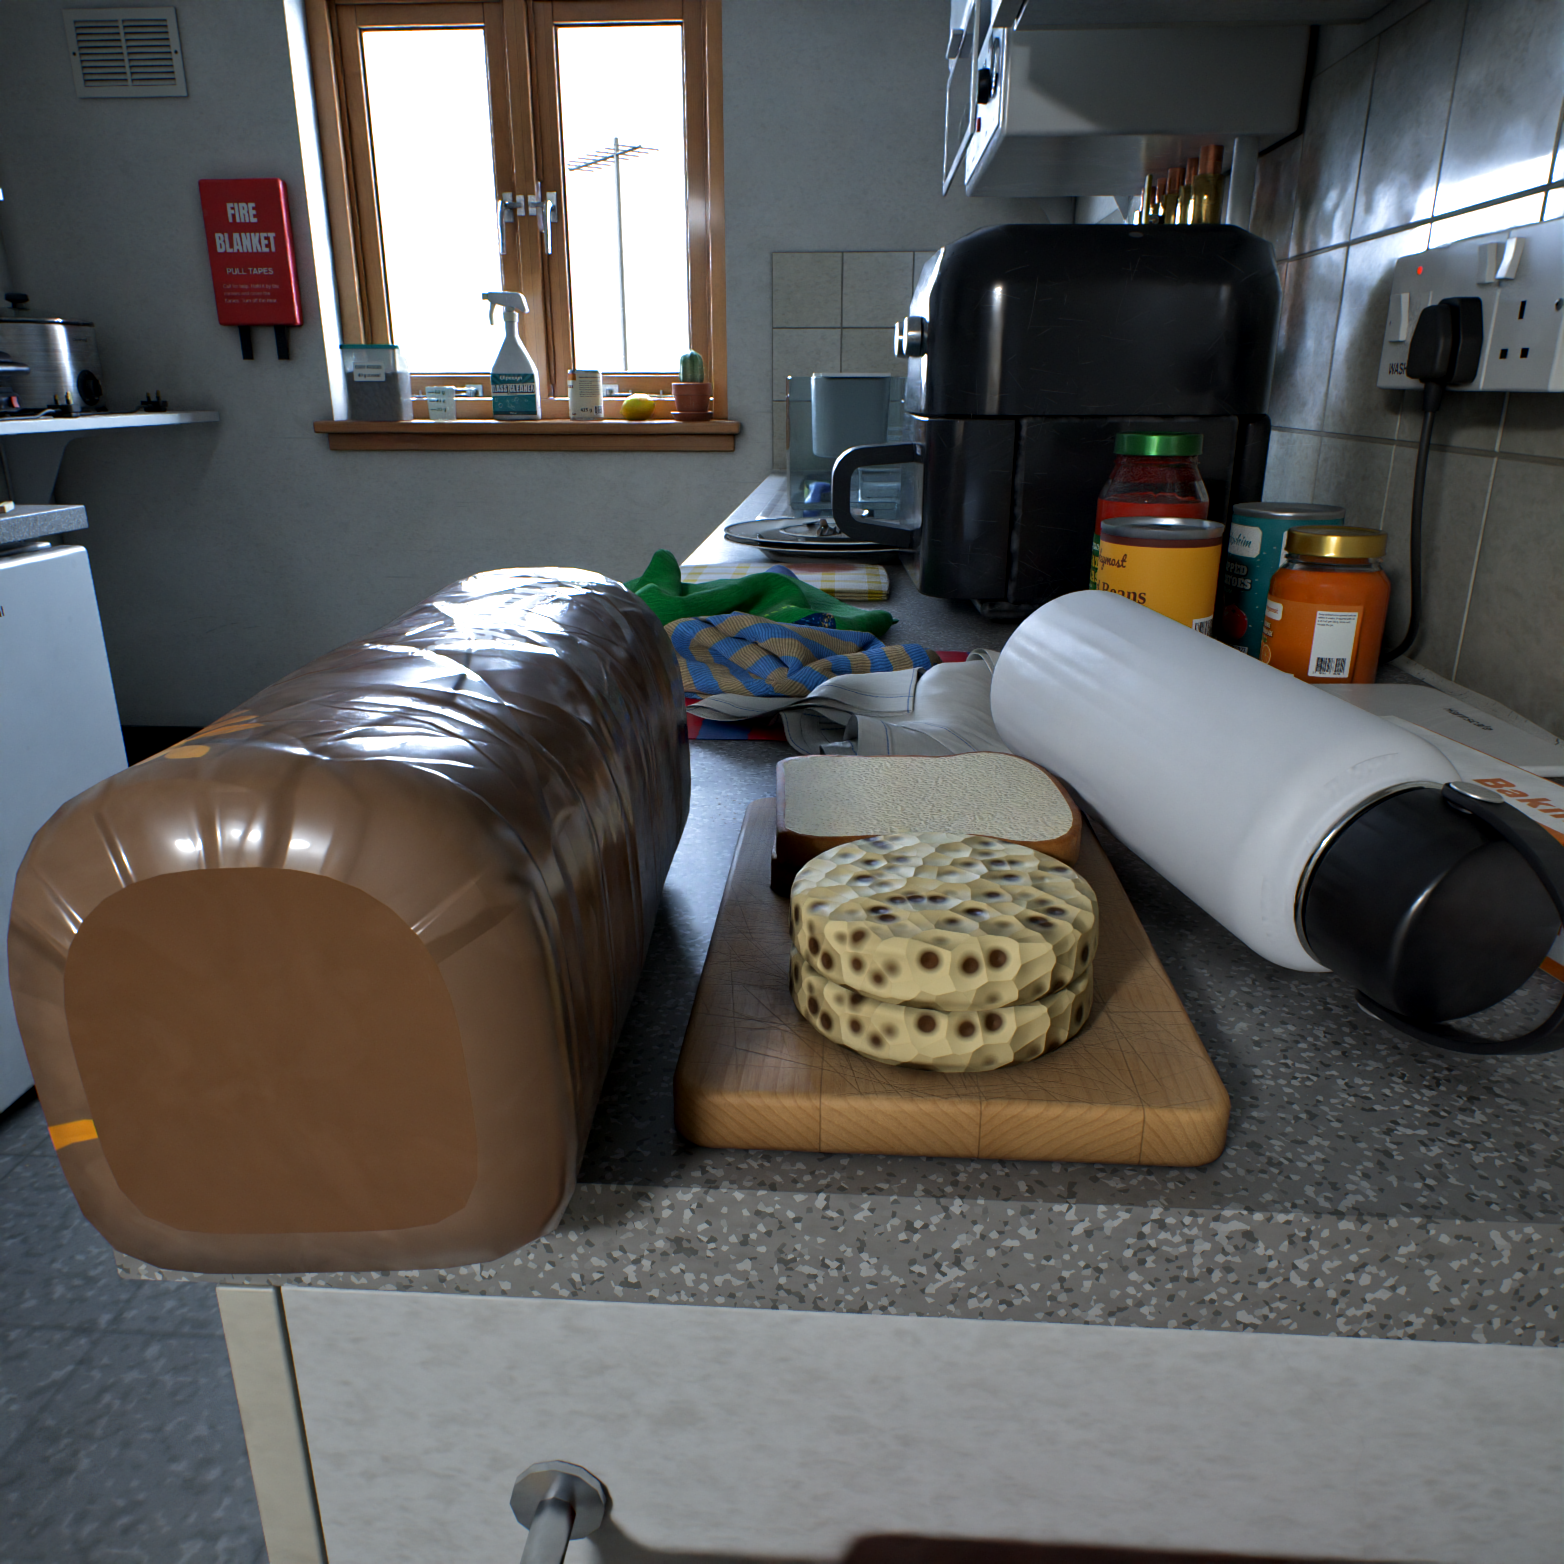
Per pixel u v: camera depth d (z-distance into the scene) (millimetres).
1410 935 341
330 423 2649
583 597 434
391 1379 334
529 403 2635
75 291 2639
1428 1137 325
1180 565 725
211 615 2867
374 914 235
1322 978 412
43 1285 1535
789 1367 324
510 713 300
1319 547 744
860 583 1141
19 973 246
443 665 315
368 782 236
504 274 2691
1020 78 1084
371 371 2613
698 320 2696
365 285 2712
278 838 232
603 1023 306
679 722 471
